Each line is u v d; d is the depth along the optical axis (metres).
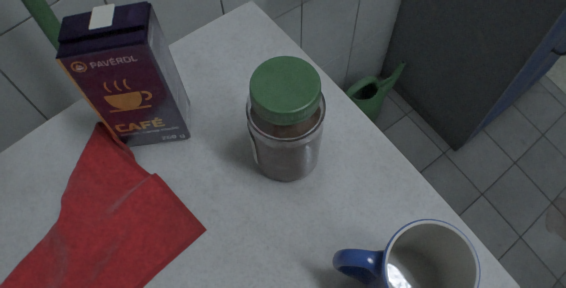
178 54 0.507
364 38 1.245
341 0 1.007
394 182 0.430
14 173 0.437
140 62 0.324
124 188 0.424
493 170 1.388
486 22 0.969
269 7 0.859
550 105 1.508
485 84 1.102
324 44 1.125
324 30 1.069
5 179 0.434
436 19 1.120
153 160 0.443
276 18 0.905
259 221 0.413
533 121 1.475
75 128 0.462
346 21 1.102
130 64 0.323
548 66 1.361
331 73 1.290
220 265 0.394
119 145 0.437
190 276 0.389
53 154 0.448
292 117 0.322
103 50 0.304
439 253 0.357
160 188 0.417
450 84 1.235
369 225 0.410
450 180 1.373
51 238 0.384
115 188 0.424
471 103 1.200
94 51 0.303
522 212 1.318
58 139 0.456
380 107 1.412
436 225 0.316
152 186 0.413
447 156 1.415
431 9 1.113
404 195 0.424
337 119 0.464
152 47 0.321
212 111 0.470
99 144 0.441
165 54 0.361
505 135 1.449
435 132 1.455
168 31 0.730
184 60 0.503
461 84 1.191
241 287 0.385
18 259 0.393
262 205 0.421
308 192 0.426
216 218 0.415
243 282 0.387
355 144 0.450
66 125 0.465
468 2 0.981
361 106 1.344
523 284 1.212
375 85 1.340
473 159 1.407
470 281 0.302
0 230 0.407
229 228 0.410
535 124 1.470
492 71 1.050
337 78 1.346
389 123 1.471
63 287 0.361
